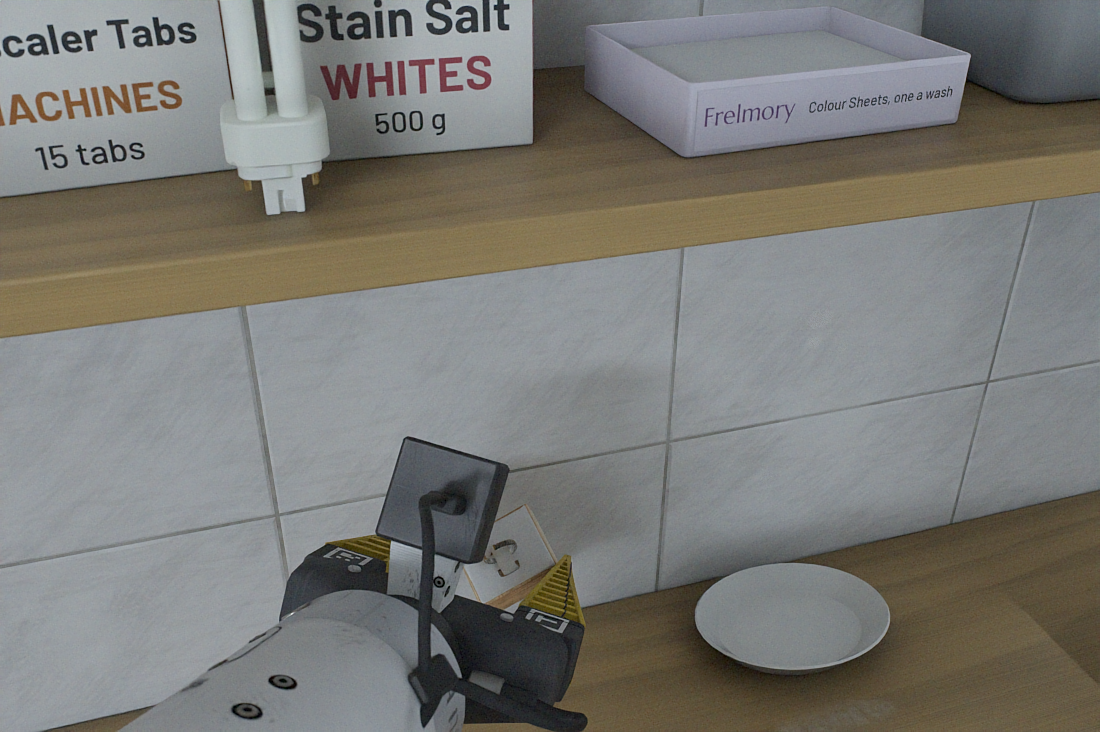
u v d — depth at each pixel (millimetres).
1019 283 713
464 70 402
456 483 414
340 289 350
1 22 345
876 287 675
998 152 421
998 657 693
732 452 707
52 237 342
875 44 494
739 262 631
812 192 391
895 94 433
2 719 626
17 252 332
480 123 415
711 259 623
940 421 756
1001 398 765
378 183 387
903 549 787
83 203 368
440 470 416
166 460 575
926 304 696
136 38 363
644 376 651
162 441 569
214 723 265
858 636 701
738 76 442
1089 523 815
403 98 401
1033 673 681
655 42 496
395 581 420
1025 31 462
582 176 394
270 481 605
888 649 699
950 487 796
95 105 368
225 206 366
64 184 377
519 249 364
